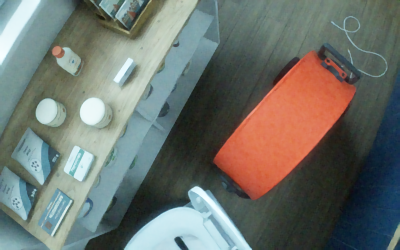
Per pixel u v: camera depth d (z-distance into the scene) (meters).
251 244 1.651
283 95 1.023
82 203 1.018
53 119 1.003
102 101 1.000
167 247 1.311
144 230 1.205
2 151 1.077
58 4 1.059
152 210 1.731
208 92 1.821
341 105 1.021
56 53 0.940
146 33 1.102
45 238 1.005
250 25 1.872
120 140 1.403
